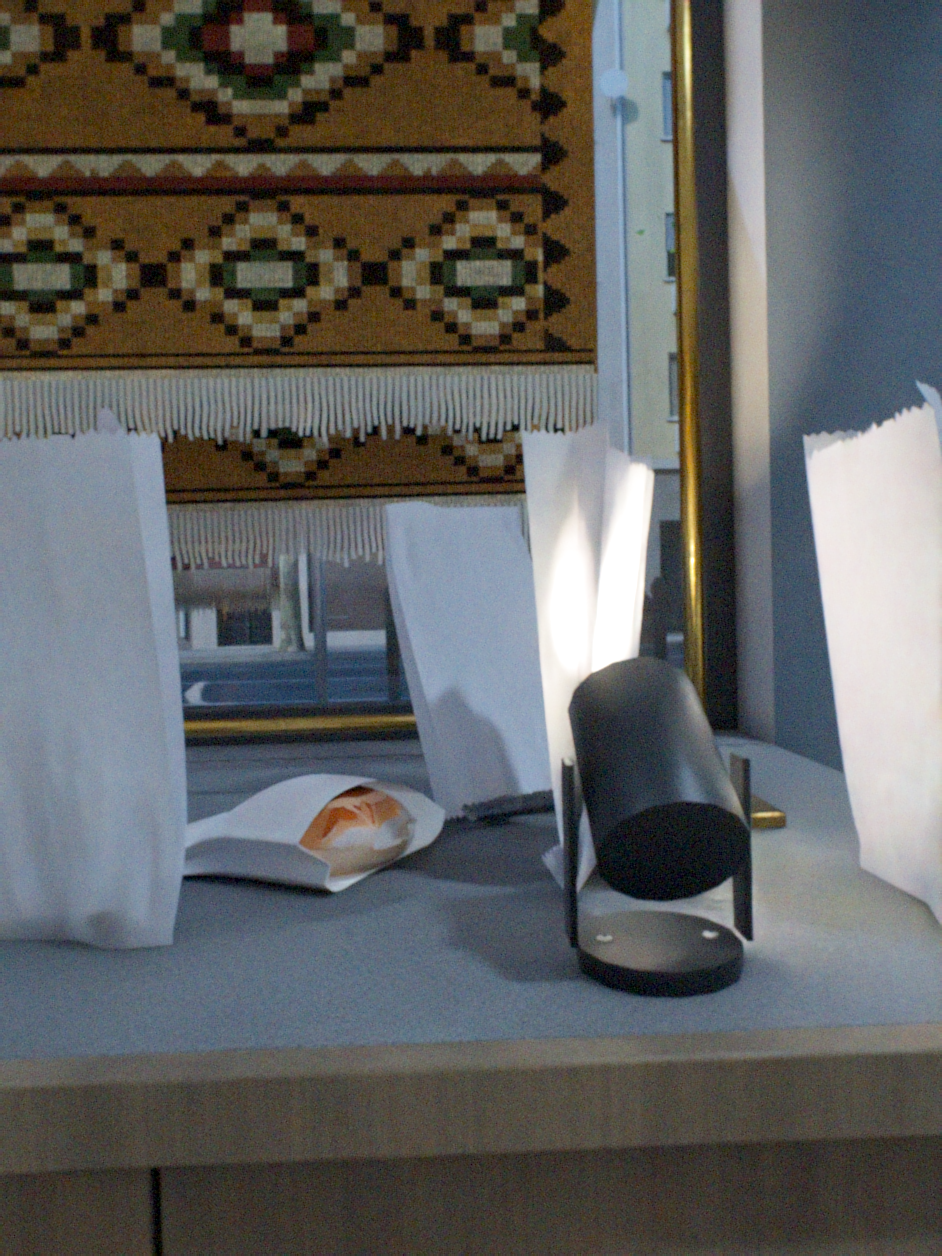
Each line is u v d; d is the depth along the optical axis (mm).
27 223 762
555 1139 327
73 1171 324
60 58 760
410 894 529
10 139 760
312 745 1145
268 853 540
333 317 772
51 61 759
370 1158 326
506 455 852
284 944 454
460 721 701
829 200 1039
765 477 1059
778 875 546
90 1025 368
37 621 440
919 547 437
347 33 767
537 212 776
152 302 767
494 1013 369
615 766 392
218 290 769
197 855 571
